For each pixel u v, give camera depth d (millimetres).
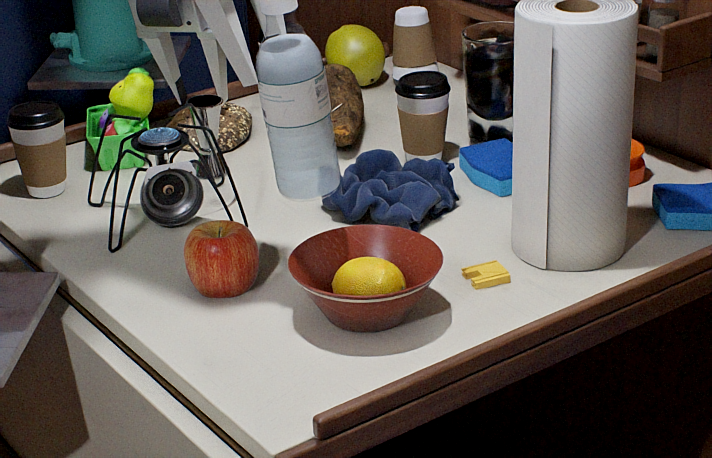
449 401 1201
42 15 2146
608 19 1270
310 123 1253
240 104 1844
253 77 1243
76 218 1535
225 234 1357
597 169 1327
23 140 1544
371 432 1155
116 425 1334
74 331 1358
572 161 1321
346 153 1676
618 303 1297
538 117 1313
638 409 1835
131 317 1326
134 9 1620
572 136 1309
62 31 2178
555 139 1316
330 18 2181
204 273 1334
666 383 1772
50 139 1550
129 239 1482
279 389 1200
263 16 1282
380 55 1863
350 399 1181
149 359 1279
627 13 1285
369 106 1819
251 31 2407
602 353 1863
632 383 1829
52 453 1550
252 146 1708
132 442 1310
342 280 1287
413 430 2268
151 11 1586
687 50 1511
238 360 1246
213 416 1191
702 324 1685
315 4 2206
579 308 1268
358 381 1207
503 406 2100
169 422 1211
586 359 1896
